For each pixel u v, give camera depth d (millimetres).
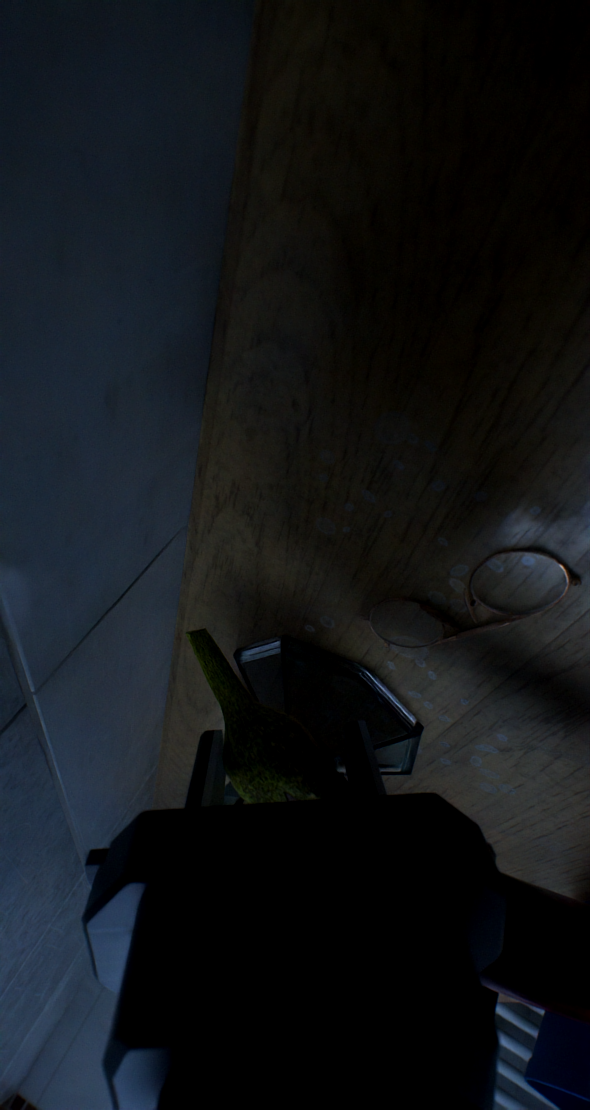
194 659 403
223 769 238
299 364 206
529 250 150
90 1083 1029
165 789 661
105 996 1104
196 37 132
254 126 162
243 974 132
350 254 172
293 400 217
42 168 112
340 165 158
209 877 156
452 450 199
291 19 142
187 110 142
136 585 279
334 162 158
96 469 189
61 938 611
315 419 218
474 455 196
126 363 174
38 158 110
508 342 167
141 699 404
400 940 138
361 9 135
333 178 161
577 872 346
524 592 225
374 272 172
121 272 150
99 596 244
